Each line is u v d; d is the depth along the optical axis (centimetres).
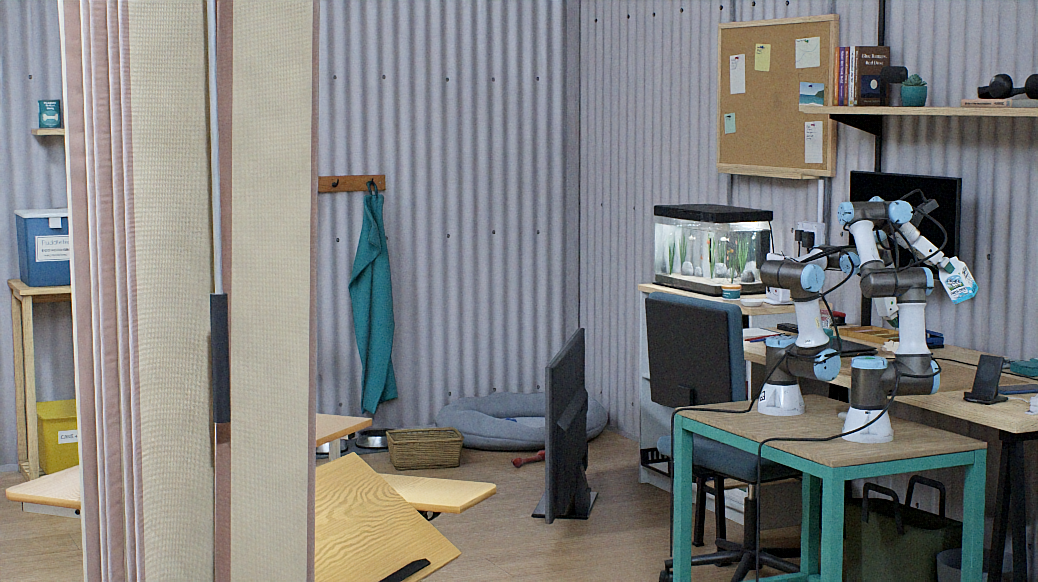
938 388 397.7
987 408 401.8
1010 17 476.9
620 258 709.3
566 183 745.5
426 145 711.8
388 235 710.5
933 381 396.2
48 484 277.2
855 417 395.7
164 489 164.7
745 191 614.9
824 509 378.1
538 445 680.6
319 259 698.0
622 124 701.4
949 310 509.3
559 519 574.2
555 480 549.4
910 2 517.7
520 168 733.8
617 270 715.2
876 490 451.6
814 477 458.2
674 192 663.6
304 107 160.8
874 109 500.0
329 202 695.6
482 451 684.7
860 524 460.9
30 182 641.9
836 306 564.9
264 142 159.3
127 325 170.6
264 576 164.4
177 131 160.6
